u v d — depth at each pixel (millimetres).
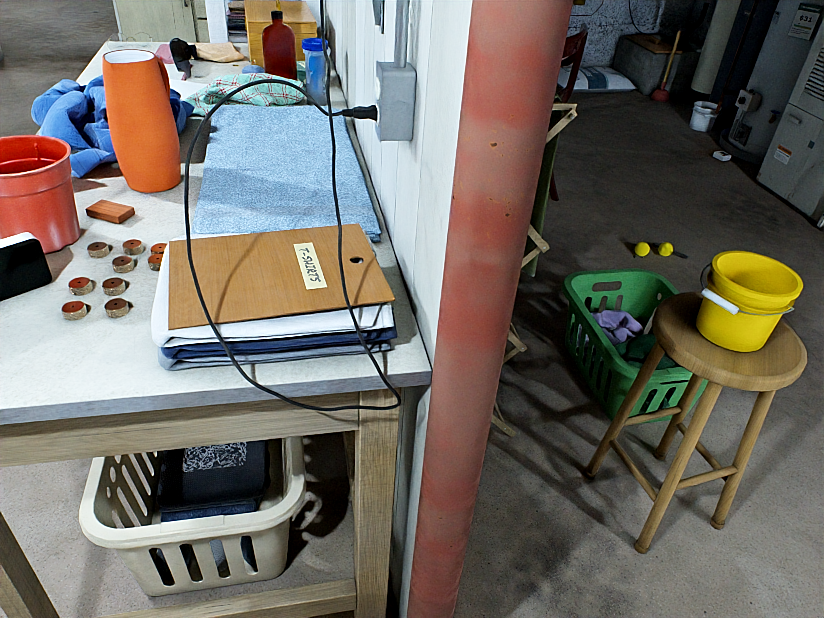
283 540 1429
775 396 2170
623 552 1641
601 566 1604
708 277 1361
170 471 1606
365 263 967
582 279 2214
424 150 851
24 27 5389
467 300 708
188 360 846
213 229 1123
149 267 1048
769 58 3696
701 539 1687
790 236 3146
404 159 995
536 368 2210
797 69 3587
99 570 1511
